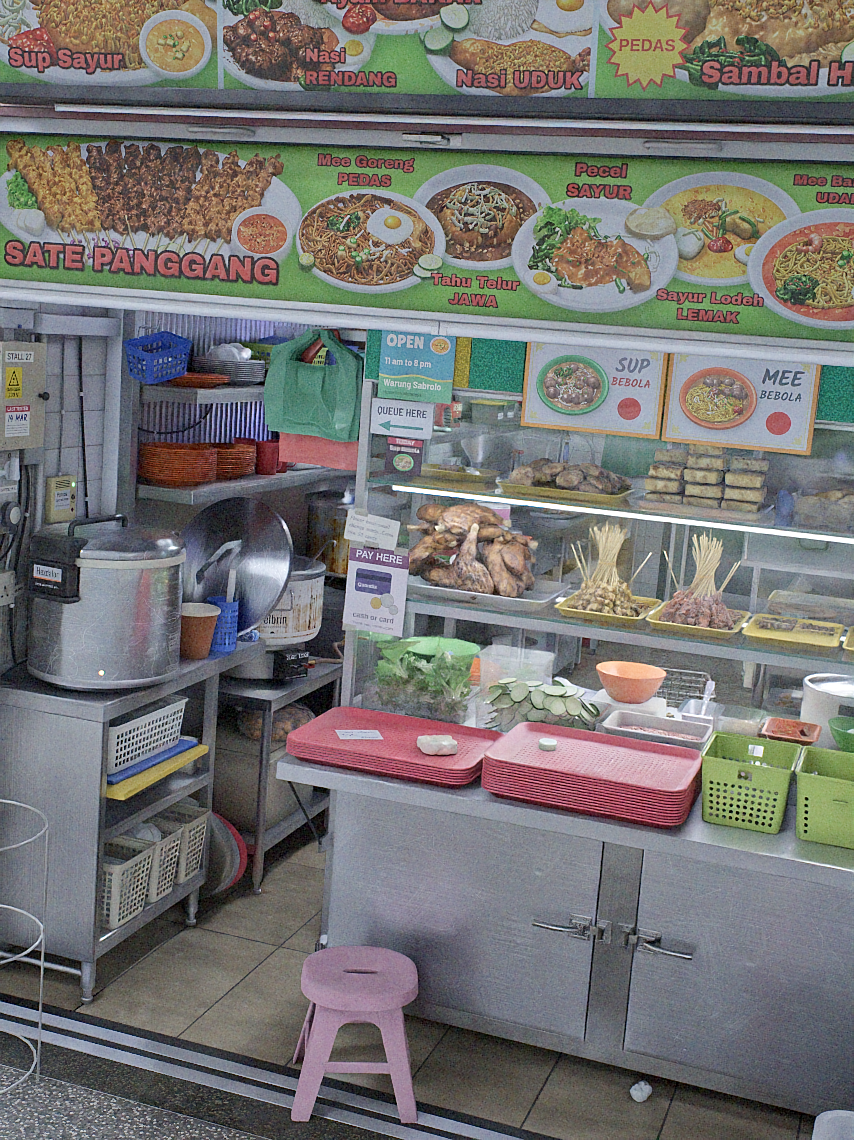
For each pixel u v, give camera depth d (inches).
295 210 123.54
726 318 112.58
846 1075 127.10
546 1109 133.71
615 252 114.81
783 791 119.66
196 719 192.69
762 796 123.07
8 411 138.57
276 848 193.23
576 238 115.71
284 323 202.47
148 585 143.59
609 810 120.15
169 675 148.17
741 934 128.62
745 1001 129.30
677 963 130.96
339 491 204.06
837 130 101.90
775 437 124.78
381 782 126.57
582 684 298.07
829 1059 127.43
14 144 131.93
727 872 128.28
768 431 124.91
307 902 176.26
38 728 143.11
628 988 133.09
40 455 148.83
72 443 156.51
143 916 153.86
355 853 140.59
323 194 122.49
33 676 148.84
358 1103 131.87
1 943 156.13
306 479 190.76
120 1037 140.41
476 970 137.84
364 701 146.44
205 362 172.57
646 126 106.28
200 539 173.94
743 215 111.14
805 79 99.73
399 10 108.11
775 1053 128.99
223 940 163.91
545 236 116.54
